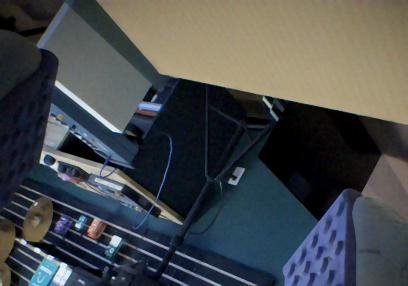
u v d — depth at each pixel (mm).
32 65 77
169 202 3223
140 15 385
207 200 3394
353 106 353
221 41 362
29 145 86
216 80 419
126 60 505
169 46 407
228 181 3365
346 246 81
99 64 489
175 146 3143
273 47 337
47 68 80
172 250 2702
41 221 4186
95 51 483
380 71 305
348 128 724
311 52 322
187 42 387
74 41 469
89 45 479
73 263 3826
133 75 513
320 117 678
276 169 648
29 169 93
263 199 3146
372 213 86
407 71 293
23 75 76
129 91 514
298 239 2892
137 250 3519
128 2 376
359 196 90
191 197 3328
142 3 368
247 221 3141
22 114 75
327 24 290
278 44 331
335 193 743
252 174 3279
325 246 89
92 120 2096
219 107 3290
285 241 2933
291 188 676
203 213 3364
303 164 680
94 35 479
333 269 82
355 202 88
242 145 3435
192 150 3236
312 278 88
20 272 4133
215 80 420
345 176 748
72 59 472
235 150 3450
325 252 88
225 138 3389
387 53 287
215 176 2755
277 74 365
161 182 3144
